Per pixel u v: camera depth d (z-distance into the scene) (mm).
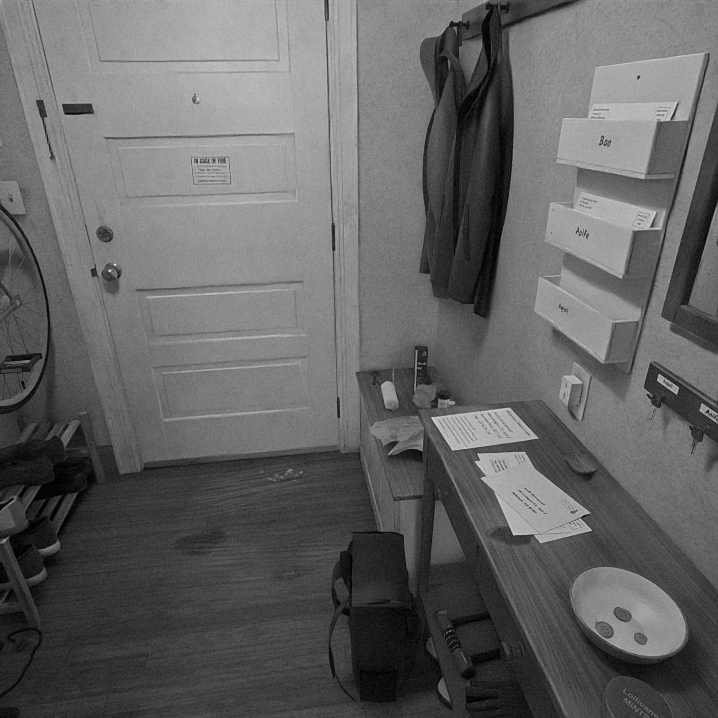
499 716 1194
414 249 2094
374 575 1318
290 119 1831
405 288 2162
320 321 2178
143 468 2381
